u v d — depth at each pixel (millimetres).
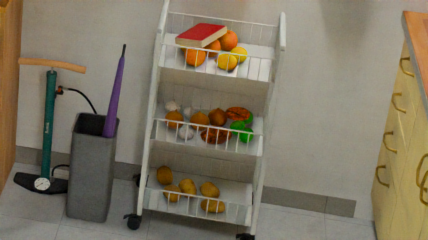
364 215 4039
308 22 3772
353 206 4026
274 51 3778
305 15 3764
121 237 3854
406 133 3455
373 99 3838
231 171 4086
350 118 3888
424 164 3129
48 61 3917
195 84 3968
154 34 3920
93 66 4030
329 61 3815
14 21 3857
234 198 3956
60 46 4026
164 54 3709
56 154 4220
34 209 3985
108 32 3958
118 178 4203
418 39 3458
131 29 3932
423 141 3183
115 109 3670
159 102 3995
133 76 4010
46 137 4041
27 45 4054
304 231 3951
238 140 3770
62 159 4223
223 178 4106
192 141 3747
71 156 3839
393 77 3788
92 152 3806
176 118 3791
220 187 4018
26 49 4063
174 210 3864
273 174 4052
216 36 3667
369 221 4034
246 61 3692
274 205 4095
